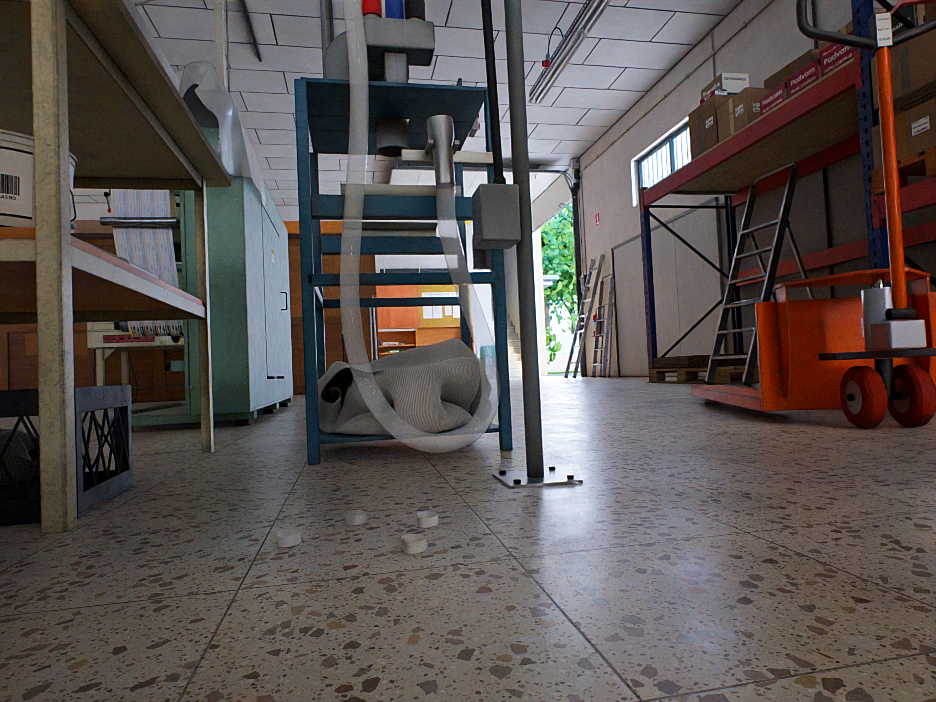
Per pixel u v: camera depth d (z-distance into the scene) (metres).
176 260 3.172
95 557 0.749
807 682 0.389
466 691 0.397
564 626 0.489
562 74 7.751
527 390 1.131
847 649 0.430
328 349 7.736
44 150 0.902
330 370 1.585
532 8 6.297
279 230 4.169
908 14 3.789
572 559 0.658
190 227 2.704
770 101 4.386
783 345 1.888
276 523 0.883
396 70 1.585
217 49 3.268
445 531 0.796
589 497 0.962
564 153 10.647
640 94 8.428
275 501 1.042
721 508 0.853
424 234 2.039
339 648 0.468
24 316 1.730
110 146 1.560
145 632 0.515
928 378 1.600
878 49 1.609
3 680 0.441
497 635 0.478
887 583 0.549
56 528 0.884
